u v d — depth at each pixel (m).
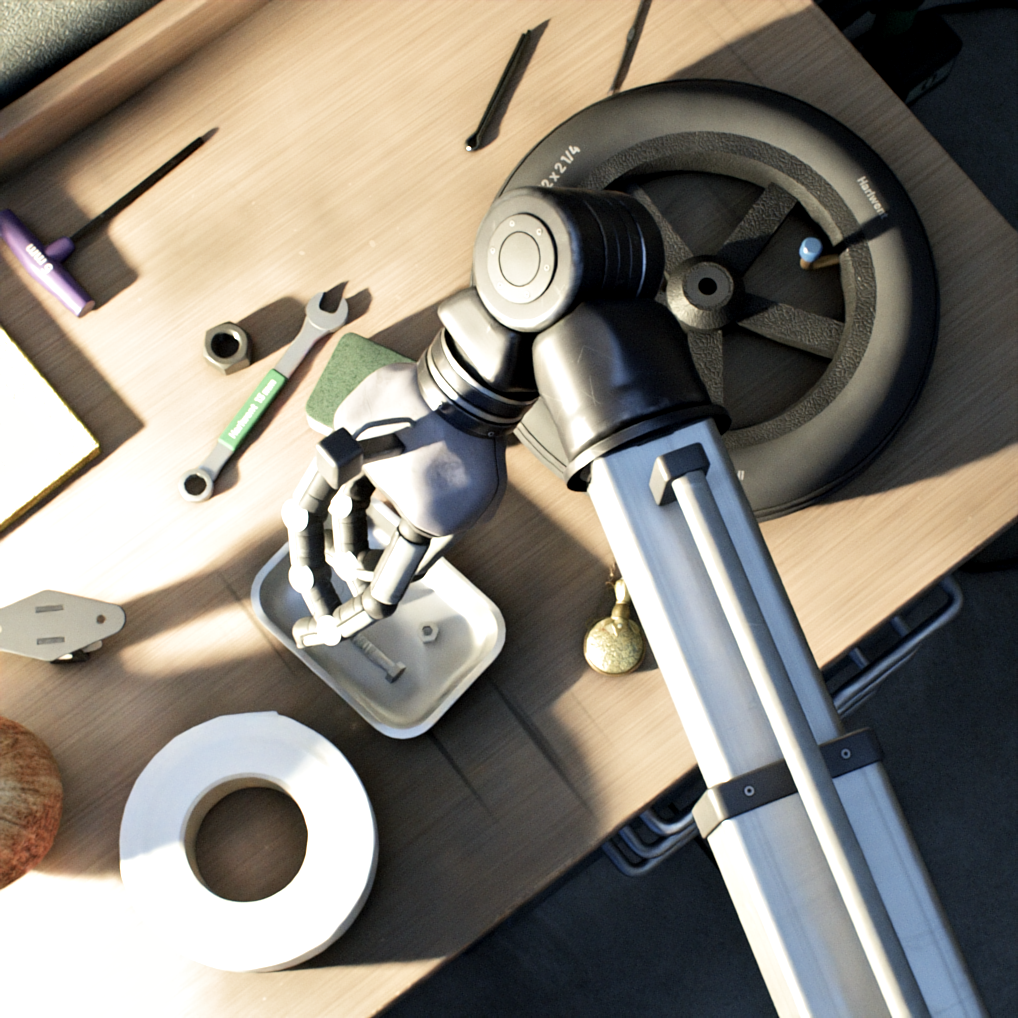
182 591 1.423
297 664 1.411
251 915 1.320
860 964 0.929
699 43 1.520
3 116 1.439
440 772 1.394
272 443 1.447
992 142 2.366
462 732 1.401
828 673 1.905
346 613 1.136
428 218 1.487
